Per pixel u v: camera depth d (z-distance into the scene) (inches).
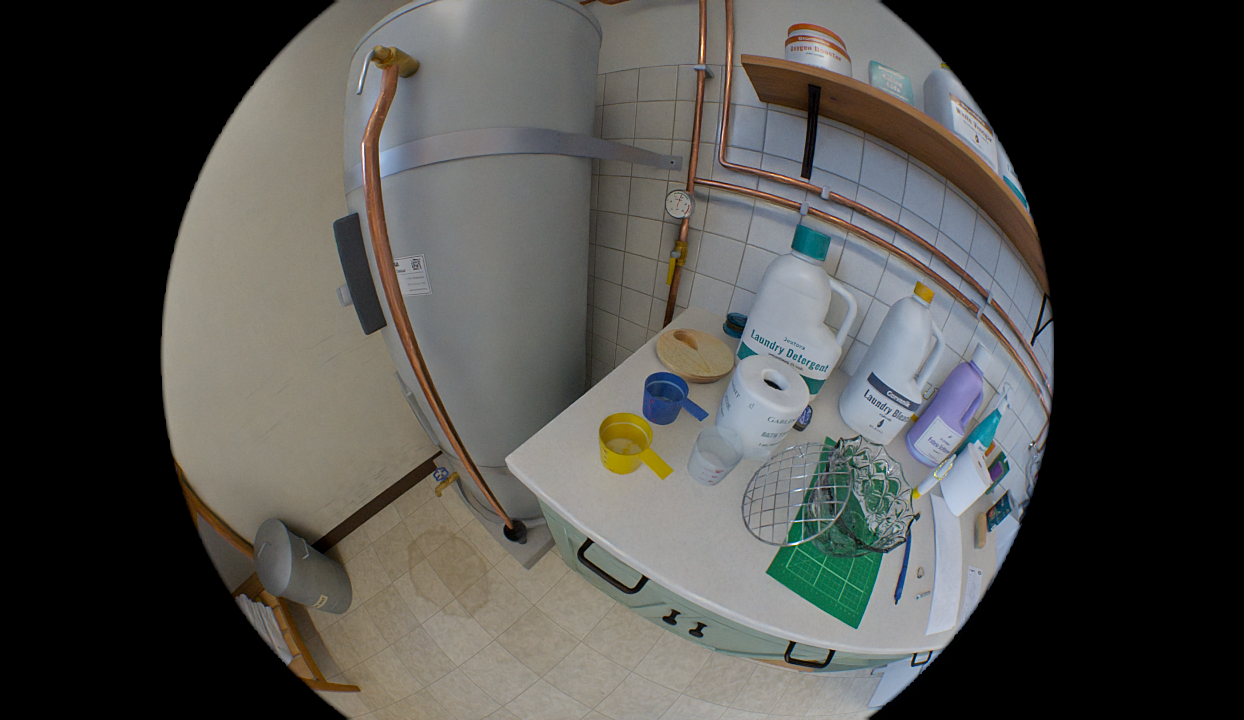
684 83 16.09
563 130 12.77
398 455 36.39
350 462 28.07
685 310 26.57
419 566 28.68
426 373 13.33
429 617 21.94
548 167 13.46
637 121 20.95
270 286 12.66
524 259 15.68
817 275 12.74
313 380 21.01
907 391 10.12
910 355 9.44
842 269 16.73
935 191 6.99
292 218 12.37
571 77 10.72
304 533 18.66
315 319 19.59
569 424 14.50
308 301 18.07
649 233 27.10
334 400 24.43
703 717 10.92
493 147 10.61
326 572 16.02
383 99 5.13
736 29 9.53
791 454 12.99
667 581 8.14
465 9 4.01
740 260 22.65
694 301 27.73
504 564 32.85
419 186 10.18
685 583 7.98
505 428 22.46
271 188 7.92
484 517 35.08
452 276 13.80
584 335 26.84
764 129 15.00
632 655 22.22
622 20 13.49
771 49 9.42
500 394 20.16
